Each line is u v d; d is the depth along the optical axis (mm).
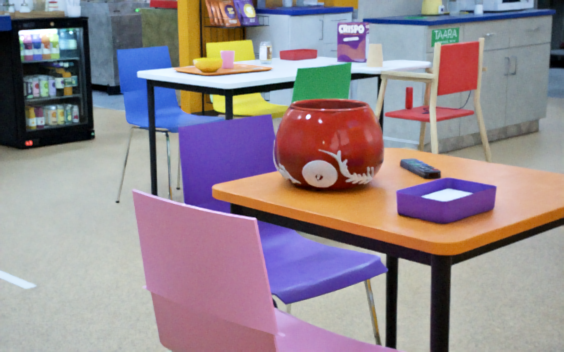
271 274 2551
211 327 1832
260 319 1727
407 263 4088
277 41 7869
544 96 7186
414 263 4088
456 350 3173
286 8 8051
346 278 2525
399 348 3188
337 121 2145
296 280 2483
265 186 2258
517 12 6828
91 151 6639
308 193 2184
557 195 2149
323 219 1997
